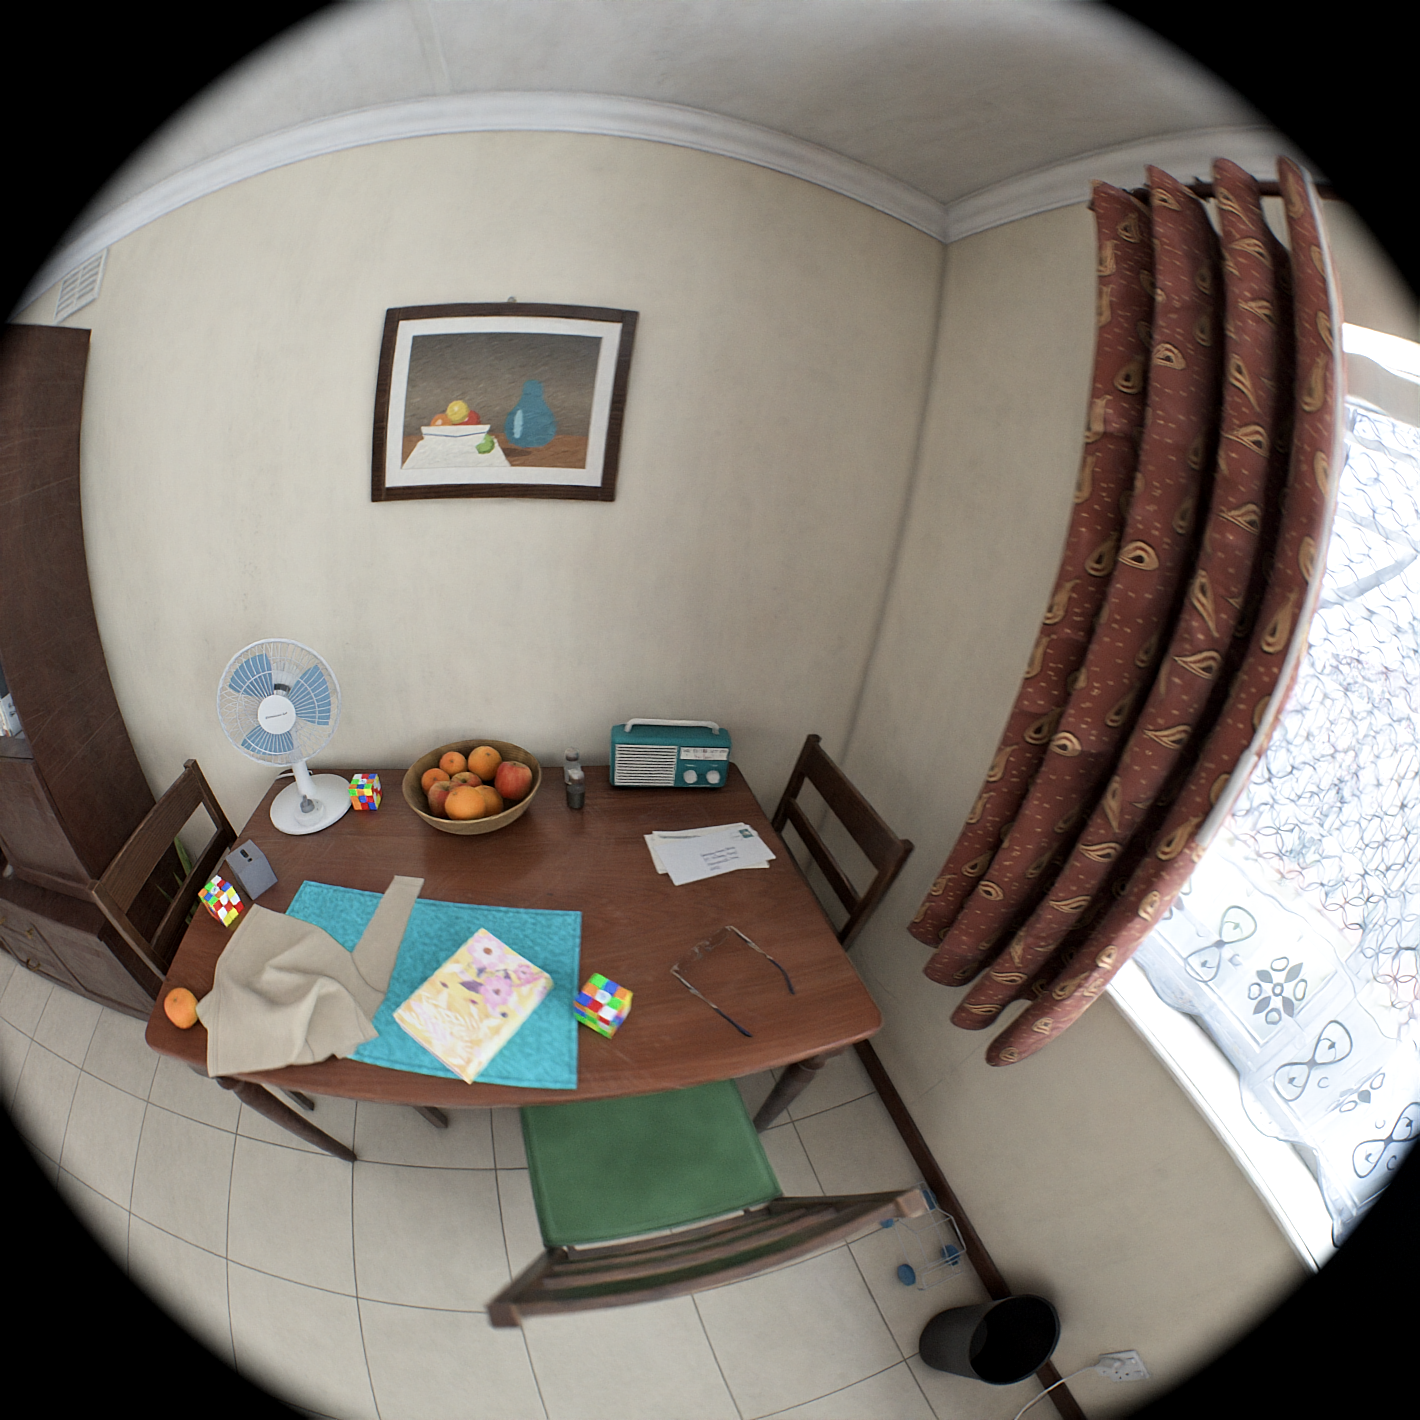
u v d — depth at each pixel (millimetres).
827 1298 545
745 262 705
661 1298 199
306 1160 569
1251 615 358
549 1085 475
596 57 261
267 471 617
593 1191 521
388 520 769
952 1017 660
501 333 659
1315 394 137
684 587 1031
